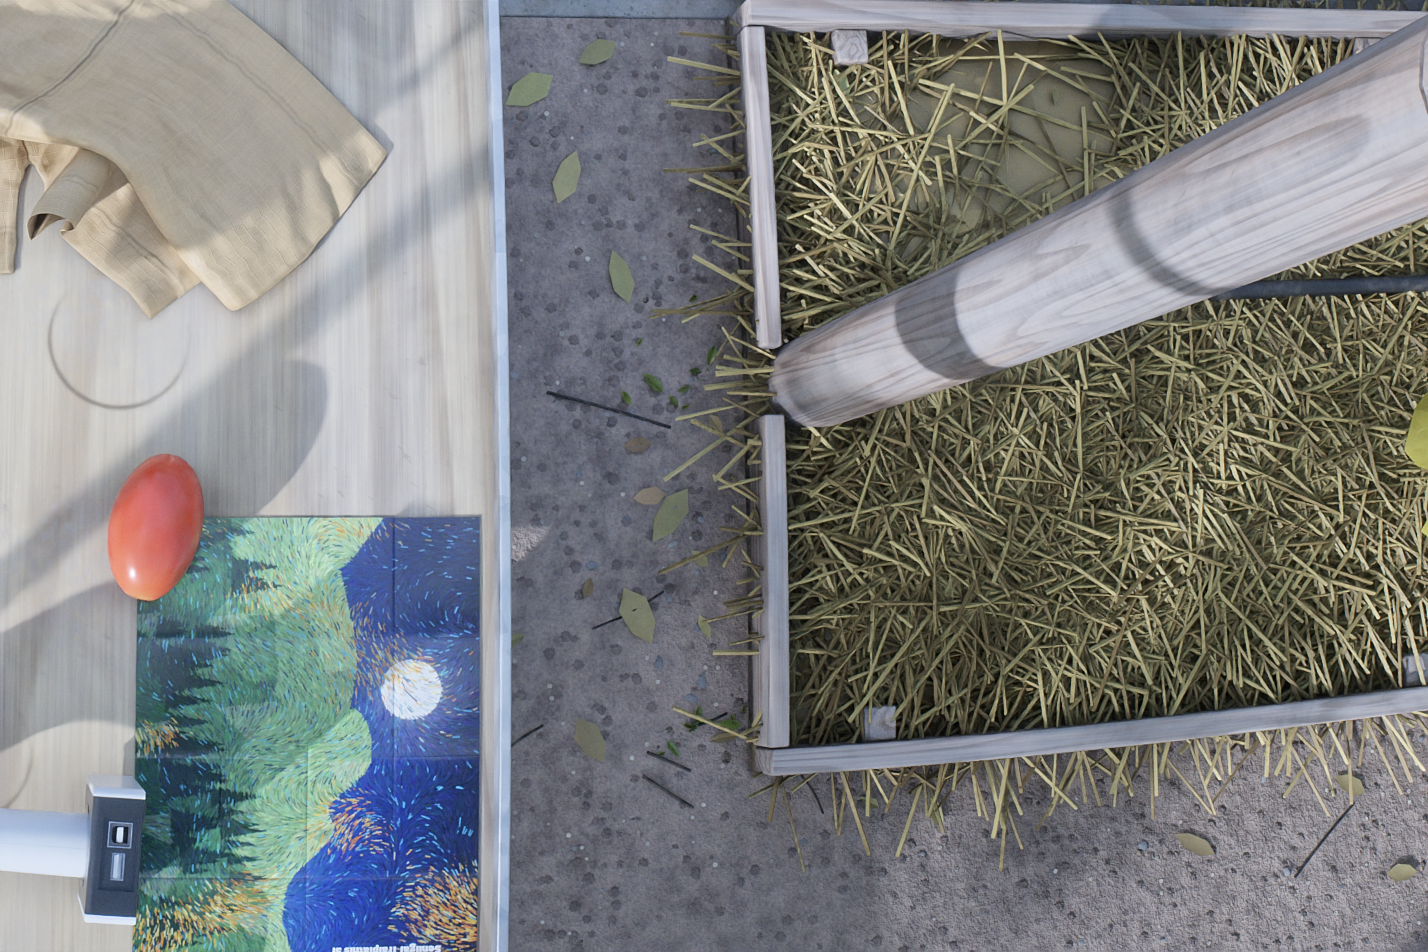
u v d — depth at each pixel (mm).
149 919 990
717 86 1699
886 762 1522
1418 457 1377
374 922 987
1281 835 1546
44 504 1048
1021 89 1683
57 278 1079
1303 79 1684
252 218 1070
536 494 1649
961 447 1592
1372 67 746
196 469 1052
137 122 1061
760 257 1634
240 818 1003
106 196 1087
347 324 1070
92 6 1114
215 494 1048
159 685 1022
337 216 1082
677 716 1597
